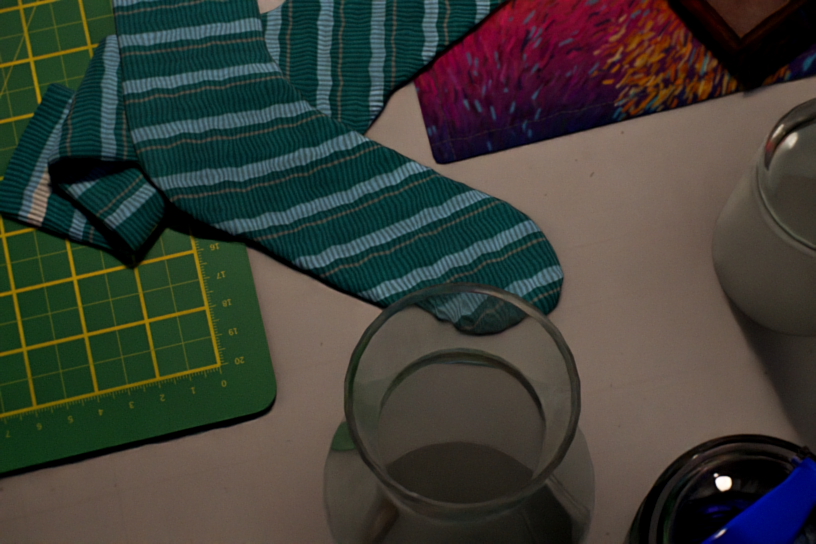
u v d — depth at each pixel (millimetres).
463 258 865
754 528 588
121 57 883
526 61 896
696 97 890
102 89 875
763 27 883
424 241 868
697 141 885
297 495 838
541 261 864
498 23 902
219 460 842
